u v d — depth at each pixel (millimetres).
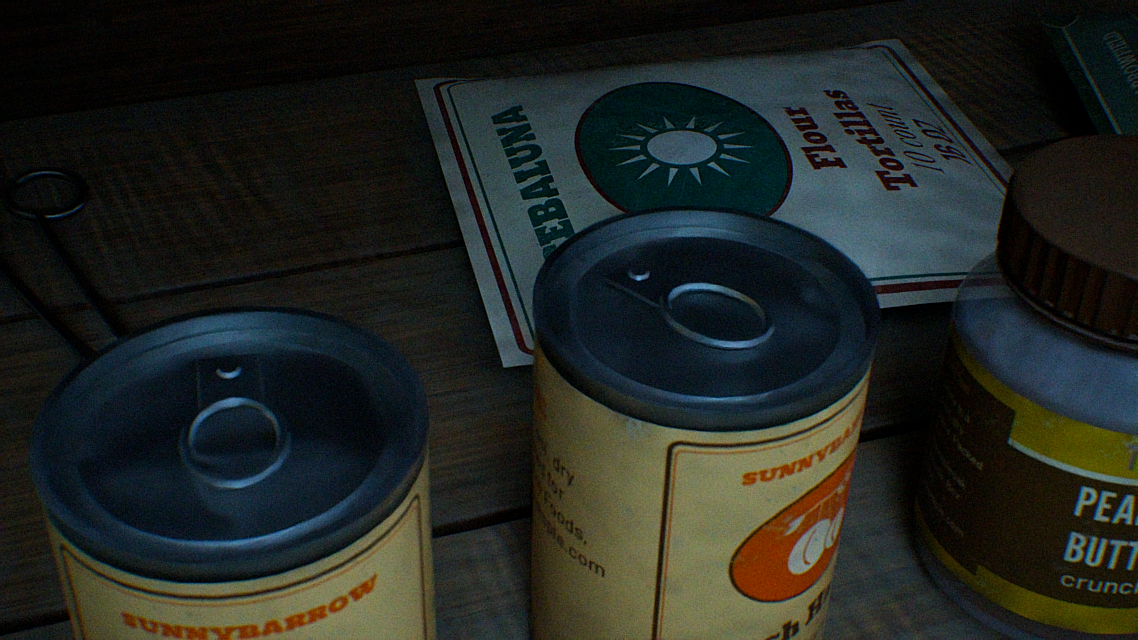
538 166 551
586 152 553
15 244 541
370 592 294
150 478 292
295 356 323
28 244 542
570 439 330
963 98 648
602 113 577
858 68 623
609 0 681
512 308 496
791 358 328
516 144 565
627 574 341
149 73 627
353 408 310
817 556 350
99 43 613
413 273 534
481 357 497
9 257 535
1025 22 709
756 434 312
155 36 619
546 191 538
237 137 605
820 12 711
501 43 675
